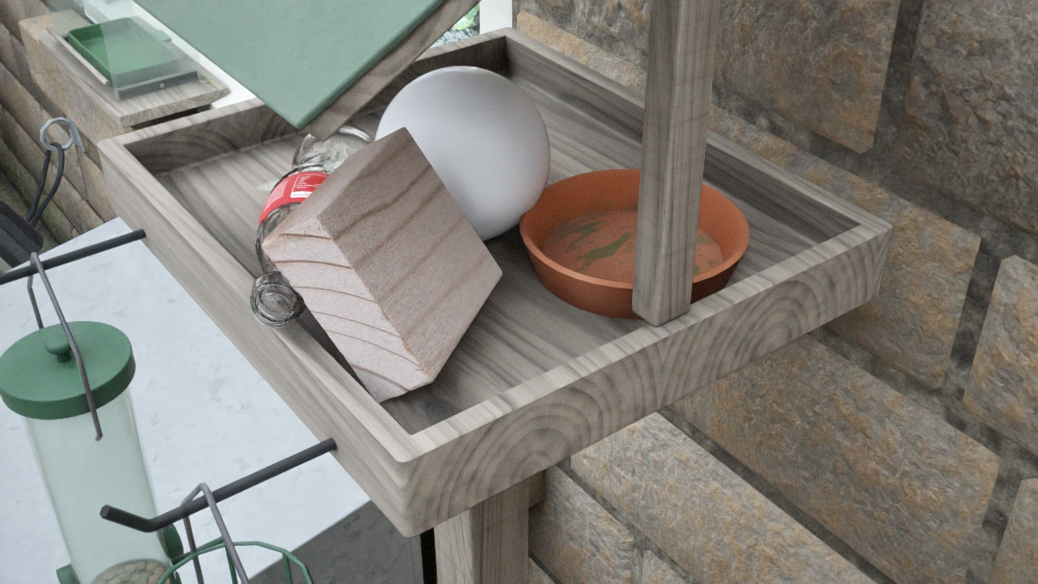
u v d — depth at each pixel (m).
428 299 0.524
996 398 0.679
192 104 1.616
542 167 0.609
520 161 0.593
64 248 1.479
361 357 0.516
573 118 0.766
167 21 0.378
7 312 1.394
